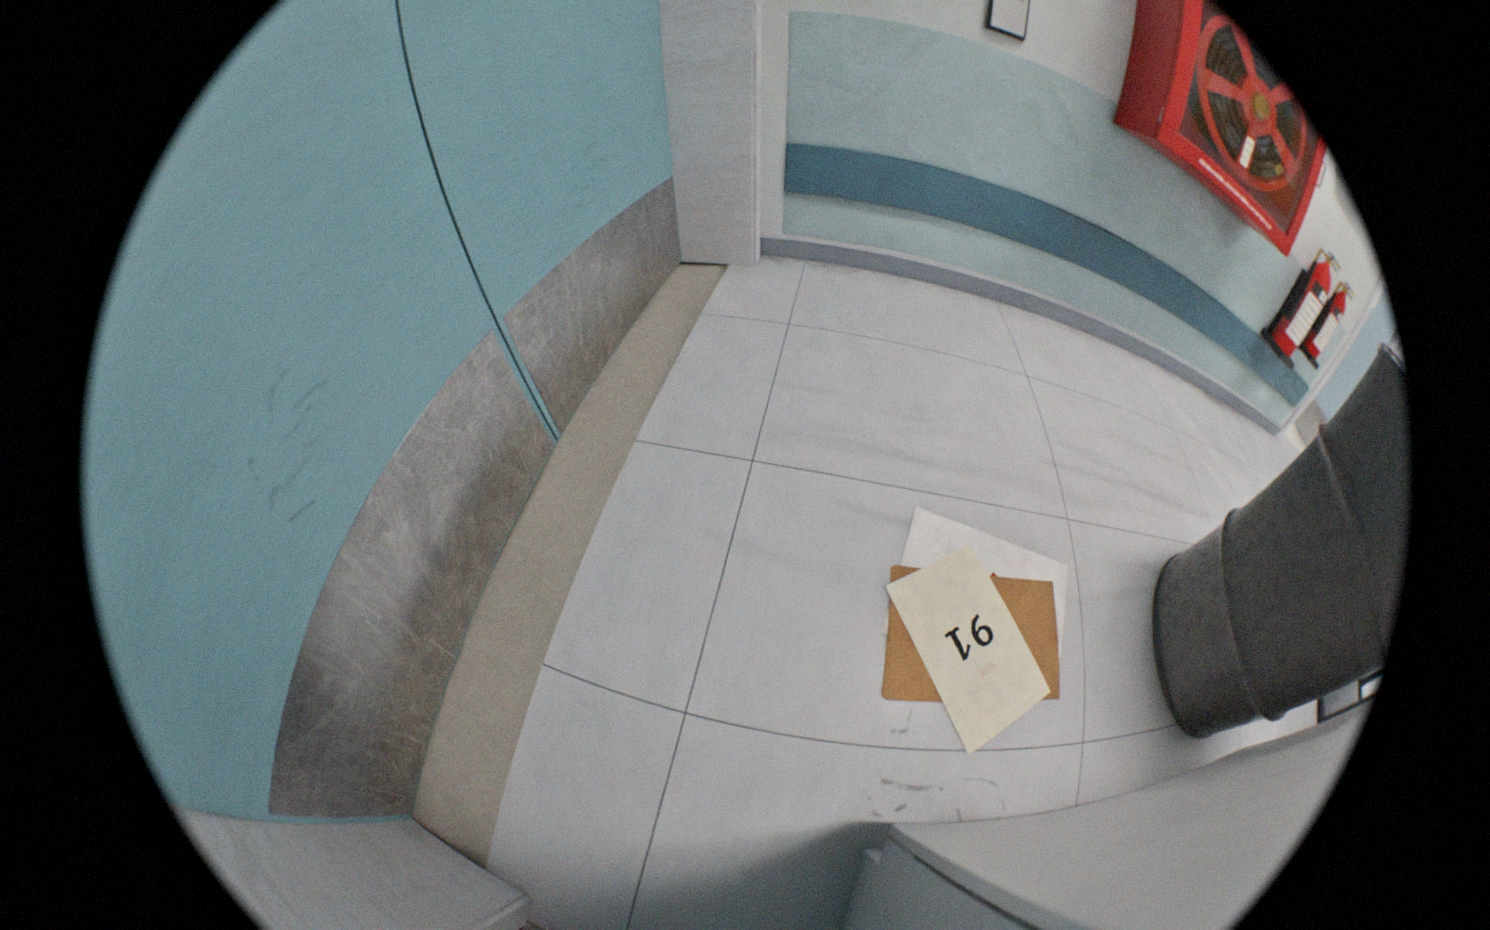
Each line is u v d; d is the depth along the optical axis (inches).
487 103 12.51
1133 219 26.90
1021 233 35.39
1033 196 31.41
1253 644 9.38
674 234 42.90
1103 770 14.81
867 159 34.51
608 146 24.83
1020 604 22.46
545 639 22.37
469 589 21.65
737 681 20.89
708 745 18.77
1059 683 19.00
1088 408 33.45
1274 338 21.24
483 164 14.66
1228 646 11.56
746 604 23.52
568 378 29.89
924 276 45.07
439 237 14.12
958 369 35.75
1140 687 17.54
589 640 22.04
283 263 6.49
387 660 14.44
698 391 33.63
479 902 9.20
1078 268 35.88
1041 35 15.25
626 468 29.21
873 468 29.05
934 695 19.75
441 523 18.87
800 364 35.55
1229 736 11.83
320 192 6.72
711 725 19.43
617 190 28.63
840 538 25.92
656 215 37.03
